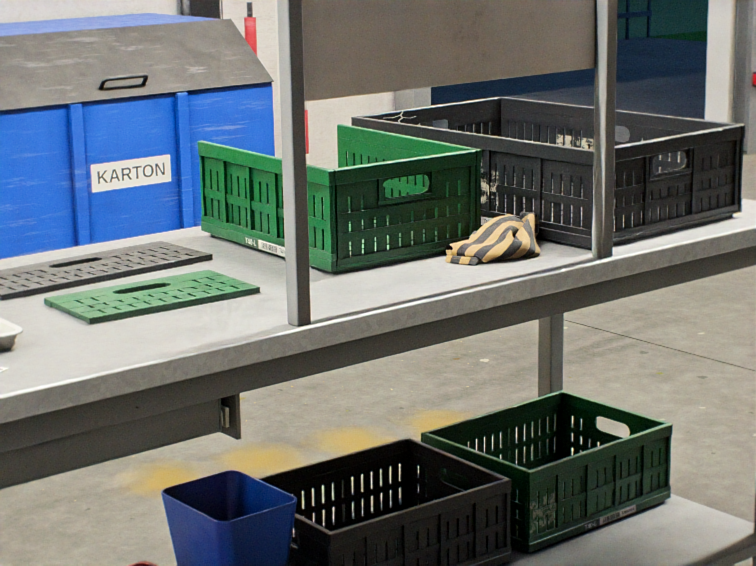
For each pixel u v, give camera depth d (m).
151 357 2.032
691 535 3.010
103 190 5.231
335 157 6.884
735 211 2.811
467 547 2.939
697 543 2.973
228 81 5.472
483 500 2.832
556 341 3.377
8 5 5.807
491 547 2.866
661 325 5.204
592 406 3.285
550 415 3.335
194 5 6.300
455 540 2.805
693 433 4.171
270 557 2.620
